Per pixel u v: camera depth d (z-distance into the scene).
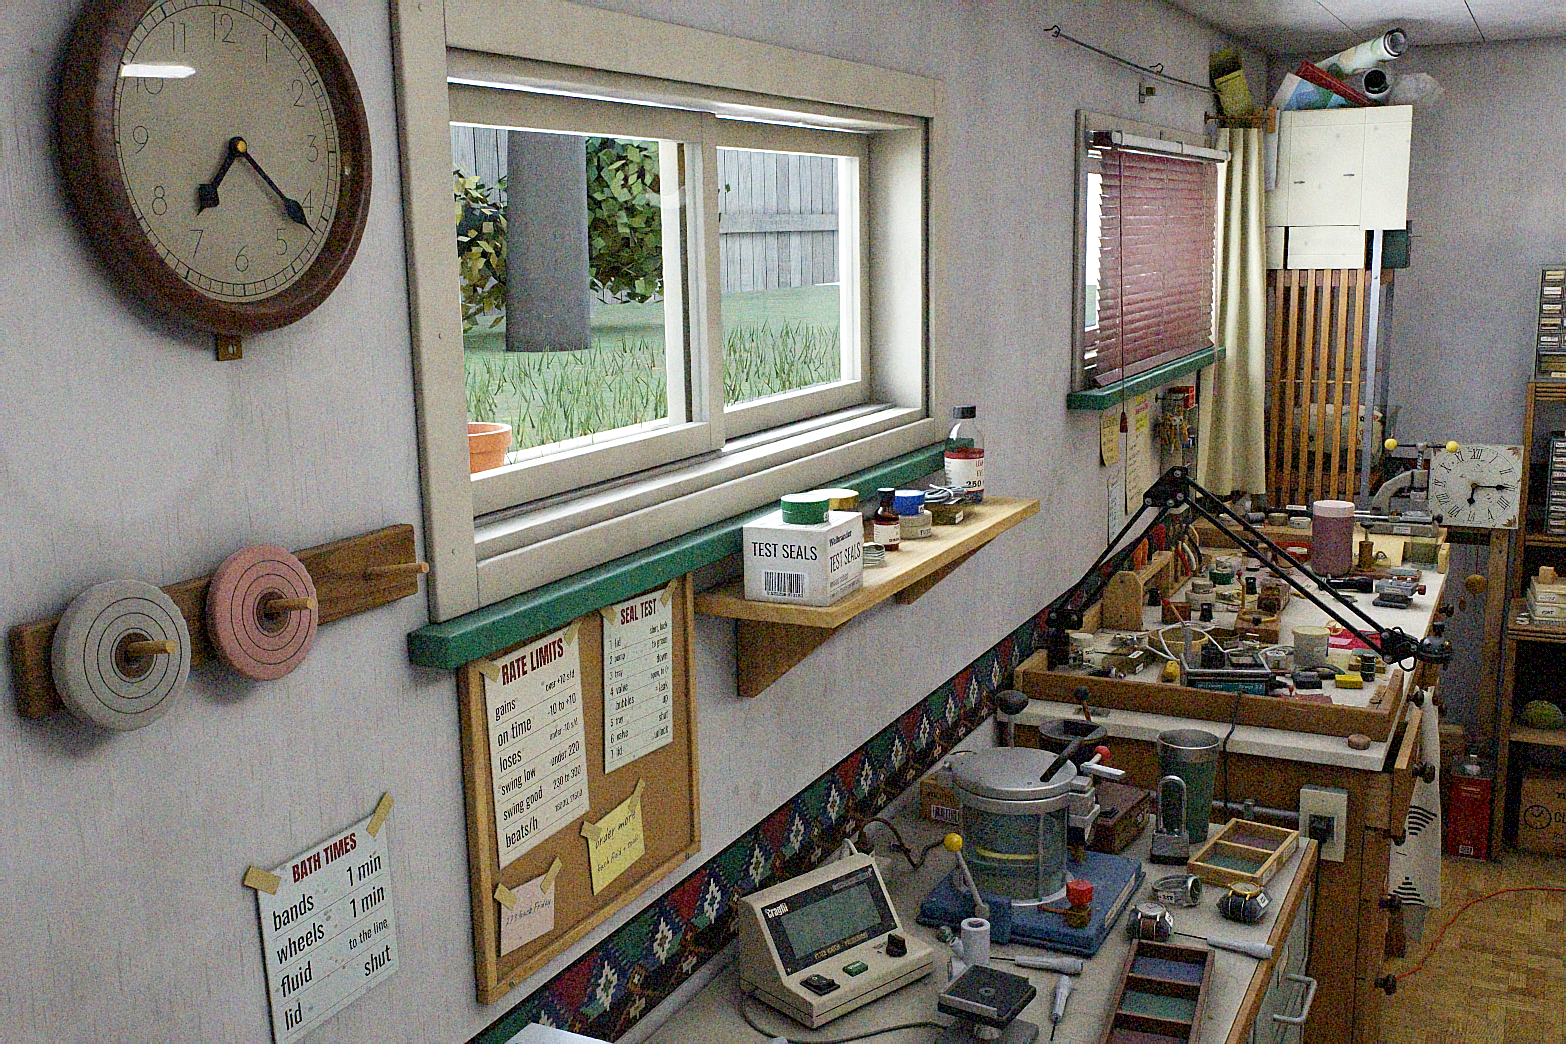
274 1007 1.193
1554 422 4.545
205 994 1.133
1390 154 3.963
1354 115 3.991
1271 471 4.256
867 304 2.342
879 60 2.105
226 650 1.079
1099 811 1.979
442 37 1.277
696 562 1.655
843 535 1.699
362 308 1.231
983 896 1.912
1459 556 4.730
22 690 0.967
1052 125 2.820
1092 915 1.925
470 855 1.400
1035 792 1.904
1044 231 2.821
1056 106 2.834
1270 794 2.565
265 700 1.166
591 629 1.543
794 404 2.141
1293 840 2.163
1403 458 4.752
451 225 1.304
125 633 0.998
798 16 1.879
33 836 0.993
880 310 2.347
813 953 1.779
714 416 1.874
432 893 1.362
